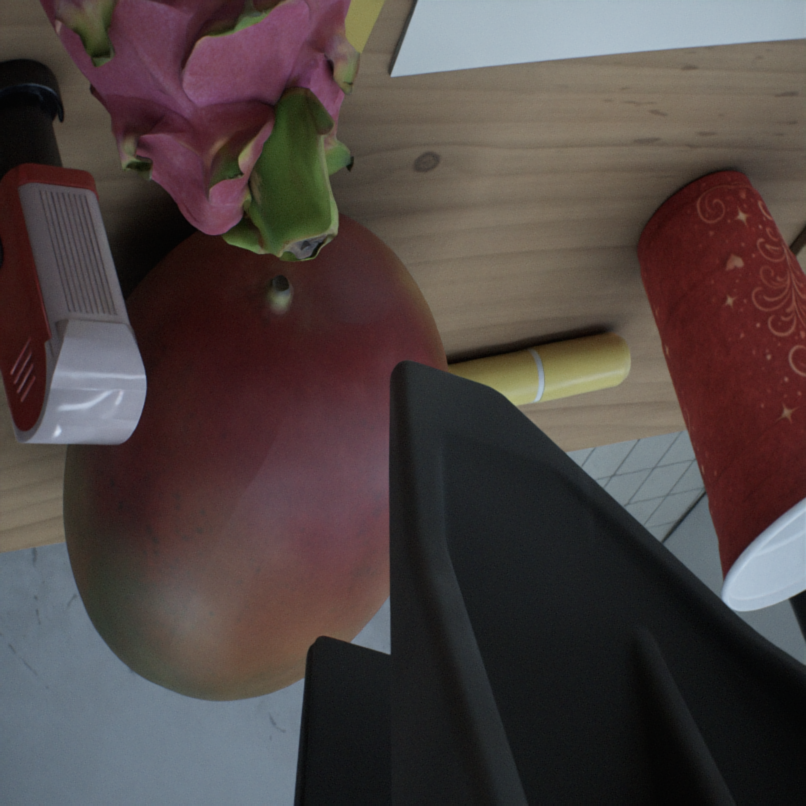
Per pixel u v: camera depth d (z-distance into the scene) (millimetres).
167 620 429
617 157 530
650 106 515
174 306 411
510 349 599
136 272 464
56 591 1922
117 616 439
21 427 353
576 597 148
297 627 433
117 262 457
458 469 156
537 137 501
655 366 664
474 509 152
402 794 125
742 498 524
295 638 437
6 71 375
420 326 432
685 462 3167
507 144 497
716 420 537
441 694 119
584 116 503
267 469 404
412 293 436
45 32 376
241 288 407
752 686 148
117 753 1860
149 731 1893
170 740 1900
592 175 532
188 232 461
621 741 137
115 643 456
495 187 512
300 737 181
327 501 411
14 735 1811
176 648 436
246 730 1952
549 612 146
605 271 585
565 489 159
